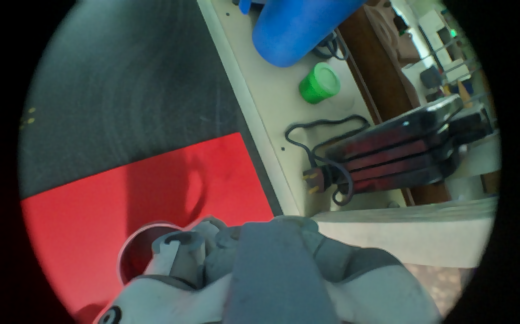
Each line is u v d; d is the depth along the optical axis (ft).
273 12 1.002
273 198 1.263
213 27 1.275
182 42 1.227
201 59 1.259
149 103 1.067
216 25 1.238
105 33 1.031
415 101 2.085
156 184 0.989
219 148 1.170
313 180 1.136
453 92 11.442
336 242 0.249
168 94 1.122
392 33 4.651
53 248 0.737
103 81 0.984
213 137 1.182
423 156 0.736
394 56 2.127
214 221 0.449
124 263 0.697
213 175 1.121
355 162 1.003
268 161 1.234
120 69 1.033
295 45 1.095
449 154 0.723
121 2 1.104
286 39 1.069
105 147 0.932
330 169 1.125
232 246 0.253
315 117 1.342
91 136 0.913
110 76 1.004
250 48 1.236
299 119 1.278
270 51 1.181
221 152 1.170
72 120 0.886
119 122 0.982
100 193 0.873
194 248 0.324
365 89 2.053
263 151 1.246
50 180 0.797
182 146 1.095
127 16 1.105
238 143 1.229
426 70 5.606
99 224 0.845
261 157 1.287
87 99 0.934
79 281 0.755
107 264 0.823
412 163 0.778
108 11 1.059
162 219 0.966
